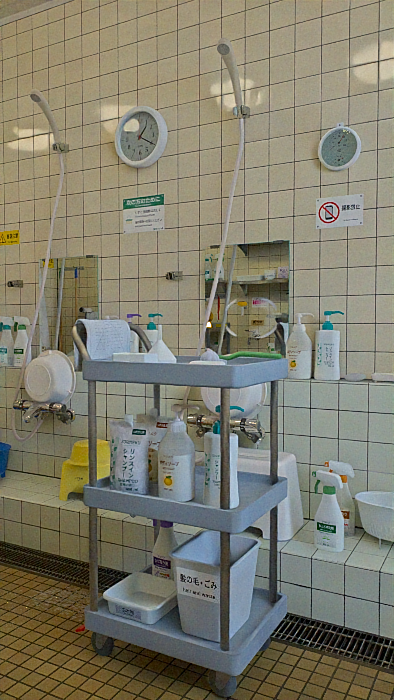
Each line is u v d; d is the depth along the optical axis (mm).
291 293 2141
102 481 1545
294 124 2112
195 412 2243
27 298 2784
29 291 2776
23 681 1430
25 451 2691
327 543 1757
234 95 2145
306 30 2076
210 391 2099
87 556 2145
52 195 2683
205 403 2111
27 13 2706
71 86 2605
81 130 2587
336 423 1976
